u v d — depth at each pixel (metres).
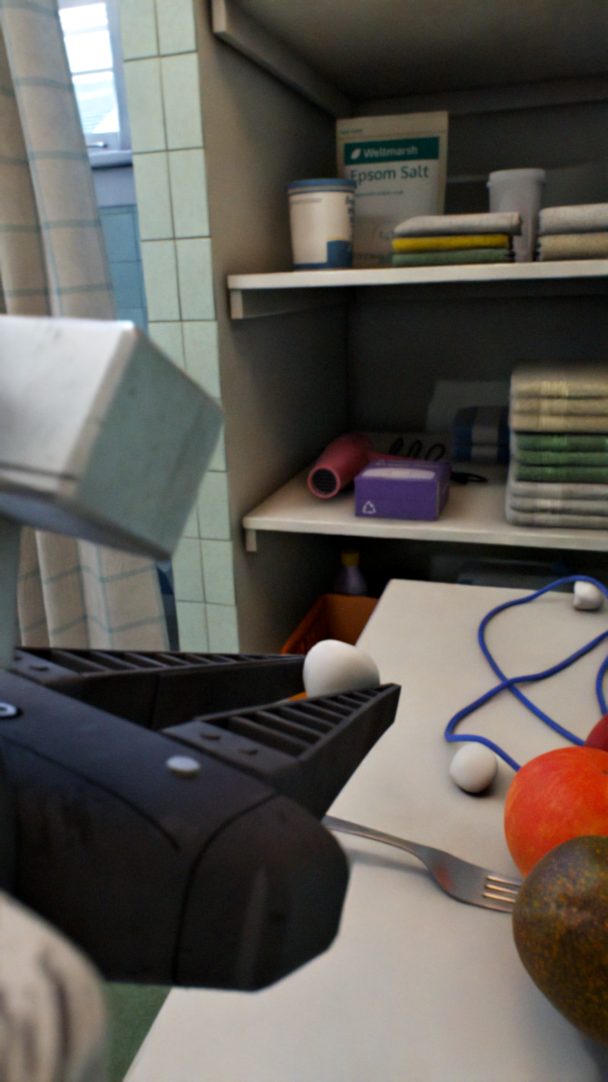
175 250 1.067
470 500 1.246
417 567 1.928
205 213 1.036
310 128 1.429
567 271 0.955
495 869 0.419
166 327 1.105
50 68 1.053
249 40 1.069
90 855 0.112
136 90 1.011
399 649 0.670
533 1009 0.338
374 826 0.455
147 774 0.129
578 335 1.646
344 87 1.483
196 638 1.265
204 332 1.091
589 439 1.042
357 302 1.763
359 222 1.342
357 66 1.339
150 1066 0.320
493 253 0.997
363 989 0.351
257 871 0.115
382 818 0.462
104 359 0.094
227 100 1.072
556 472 1.066
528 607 0.744
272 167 1.255
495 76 1.444
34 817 0.114
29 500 0.094
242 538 1.233
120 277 1.911
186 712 0.225
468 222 0.989
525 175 1.162
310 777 0.164
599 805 0.355
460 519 1.152
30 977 0.051
